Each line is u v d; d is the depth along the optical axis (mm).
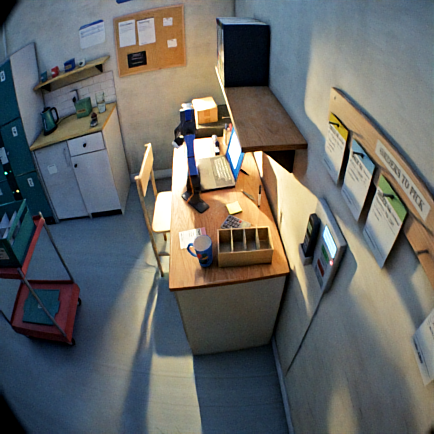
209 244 1253
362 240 619
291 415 1275
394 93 420
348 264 700
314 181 915
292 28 903
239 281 1212
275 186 1445
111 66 2185
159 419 1339
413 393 351
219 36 1345
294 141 943
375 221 521
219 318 1406
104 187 2363
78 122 2146
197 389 1504
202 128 2095
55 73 1915
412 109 373
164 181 2990
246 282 1226
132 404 1388
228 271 1243
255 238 1327
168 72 2352
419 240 375
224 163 1814
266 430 1301
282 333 1471
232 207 1526
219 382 1542
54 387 1337
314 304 974
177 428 1308
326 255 787
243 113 1105
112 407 1347
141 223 2538
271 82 1305
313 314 964
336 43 612
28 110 1853
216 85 2511
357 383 607
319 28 688
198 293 1241
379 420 458
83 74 2149
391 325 477
